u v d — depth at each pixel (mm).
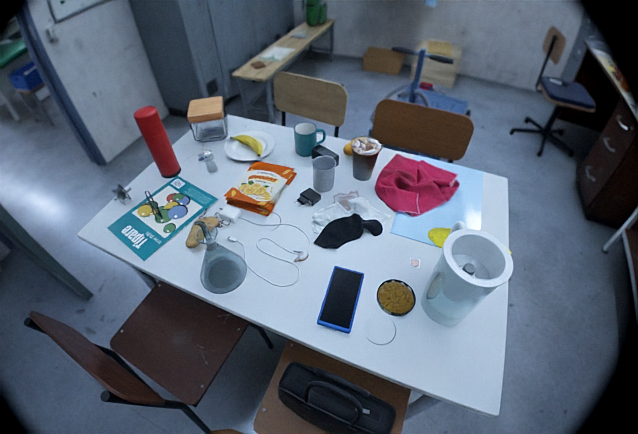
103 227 905
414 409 901
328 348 649
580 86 2036
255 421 807
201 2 2098
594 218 1740
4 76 2889
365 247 819
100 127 2211
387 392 843
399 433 770
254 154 1102
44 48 1641
